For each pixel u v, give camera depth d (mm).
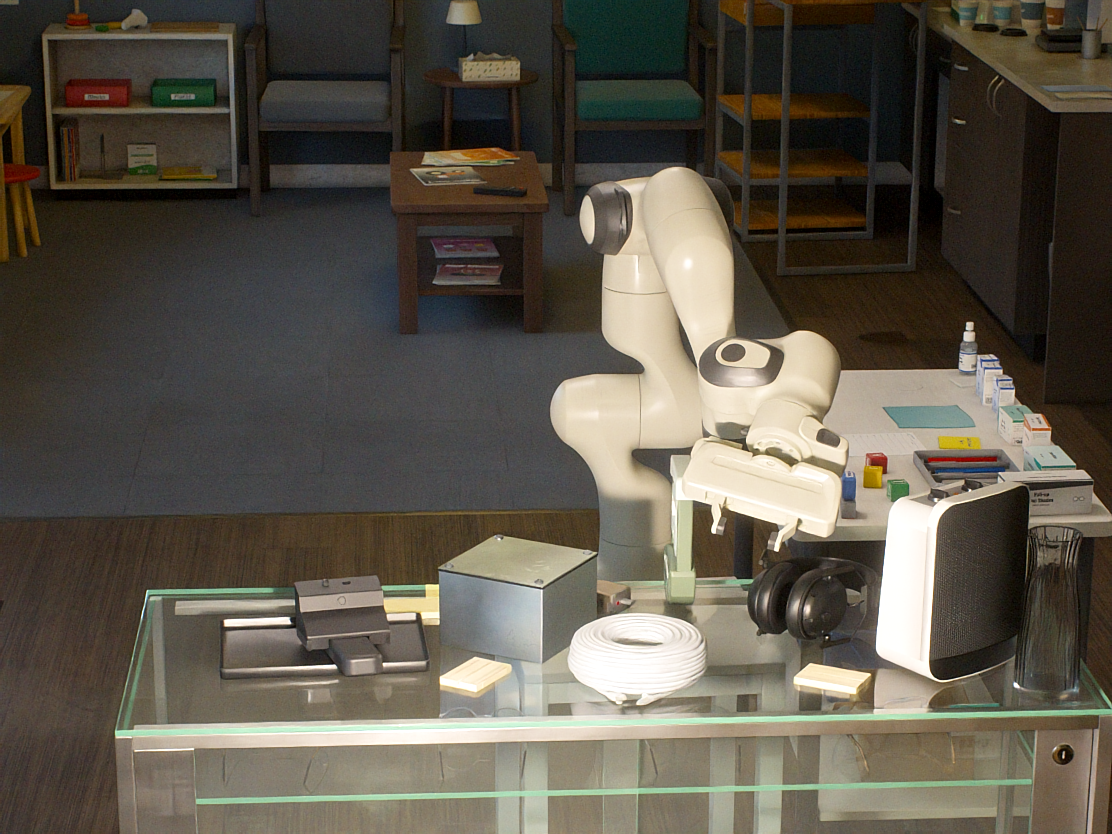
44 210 10692
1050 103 7948
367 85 10773
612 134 11221
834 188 10770
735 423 3618
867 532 4657
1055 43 8805
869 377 5558
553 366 8559
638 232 3845
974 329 9064
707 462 3508
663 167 11273
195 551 6838
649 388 4042
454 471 7501
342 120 10513
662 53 11032
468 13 10765
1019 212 8480
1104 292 8117
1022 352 8786
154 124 11023
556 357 8663
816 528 3478
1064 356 8169
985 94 8930
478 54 10674
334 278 9657
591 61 11017
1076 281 8100
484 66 10640
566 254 10059
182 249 10067
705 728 3333
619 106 10581
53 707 5857
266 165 11028
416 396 8213
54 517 7073
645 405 4040
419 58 11059
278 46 10898
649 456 7654
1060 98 7968
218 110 10756
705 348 3741
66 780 5493
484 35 11052
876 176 11355
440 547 6889
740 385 3562
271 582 6626
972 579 3418
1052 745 3401
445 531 7009
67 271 9712
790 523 3468
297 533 6981
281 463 7553
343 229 10423
